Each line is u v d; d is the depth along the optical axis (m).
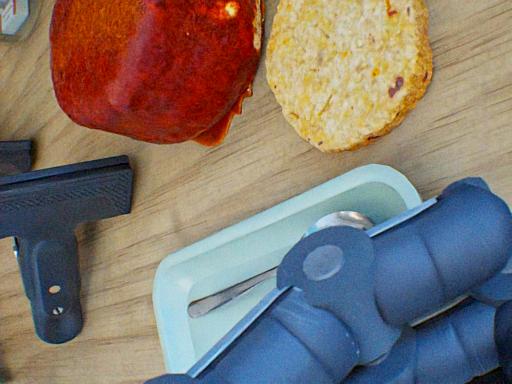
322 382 0.091
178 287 0.290
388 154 0.215
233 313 0.265
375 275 0.094
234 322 0.265
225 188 0.278
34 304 0.346
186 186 0.298
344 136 0.215
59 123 0.401
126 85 0.234
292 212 0.230
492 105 0.186
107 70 0.235
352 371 0.109
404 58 0.197
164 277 0.290
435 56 0.201
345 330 0.093
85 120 0.256
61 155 0.398
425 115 0.204
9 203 0.292
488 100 0.187
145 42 0.226
